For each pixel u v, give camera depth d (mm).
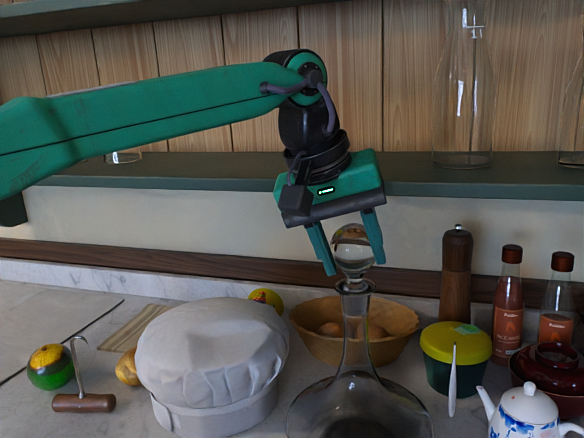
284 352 754
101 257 1246
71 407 786
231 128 1034
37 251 1317
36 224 1317
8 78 1188
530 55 809
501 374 827
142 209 1184
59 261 1302
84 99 347
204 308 757
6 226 1260
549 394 677
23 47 1147
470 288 860
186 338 704
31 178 335
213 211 1118
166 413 719
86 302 1174
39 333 1045
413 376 836
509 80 829
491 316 928
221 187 786
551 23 786
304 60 449
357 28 887
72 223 1273
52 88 1153
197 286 1141
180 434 727
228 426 716
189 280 1144
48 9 798
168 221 1168
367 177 495
